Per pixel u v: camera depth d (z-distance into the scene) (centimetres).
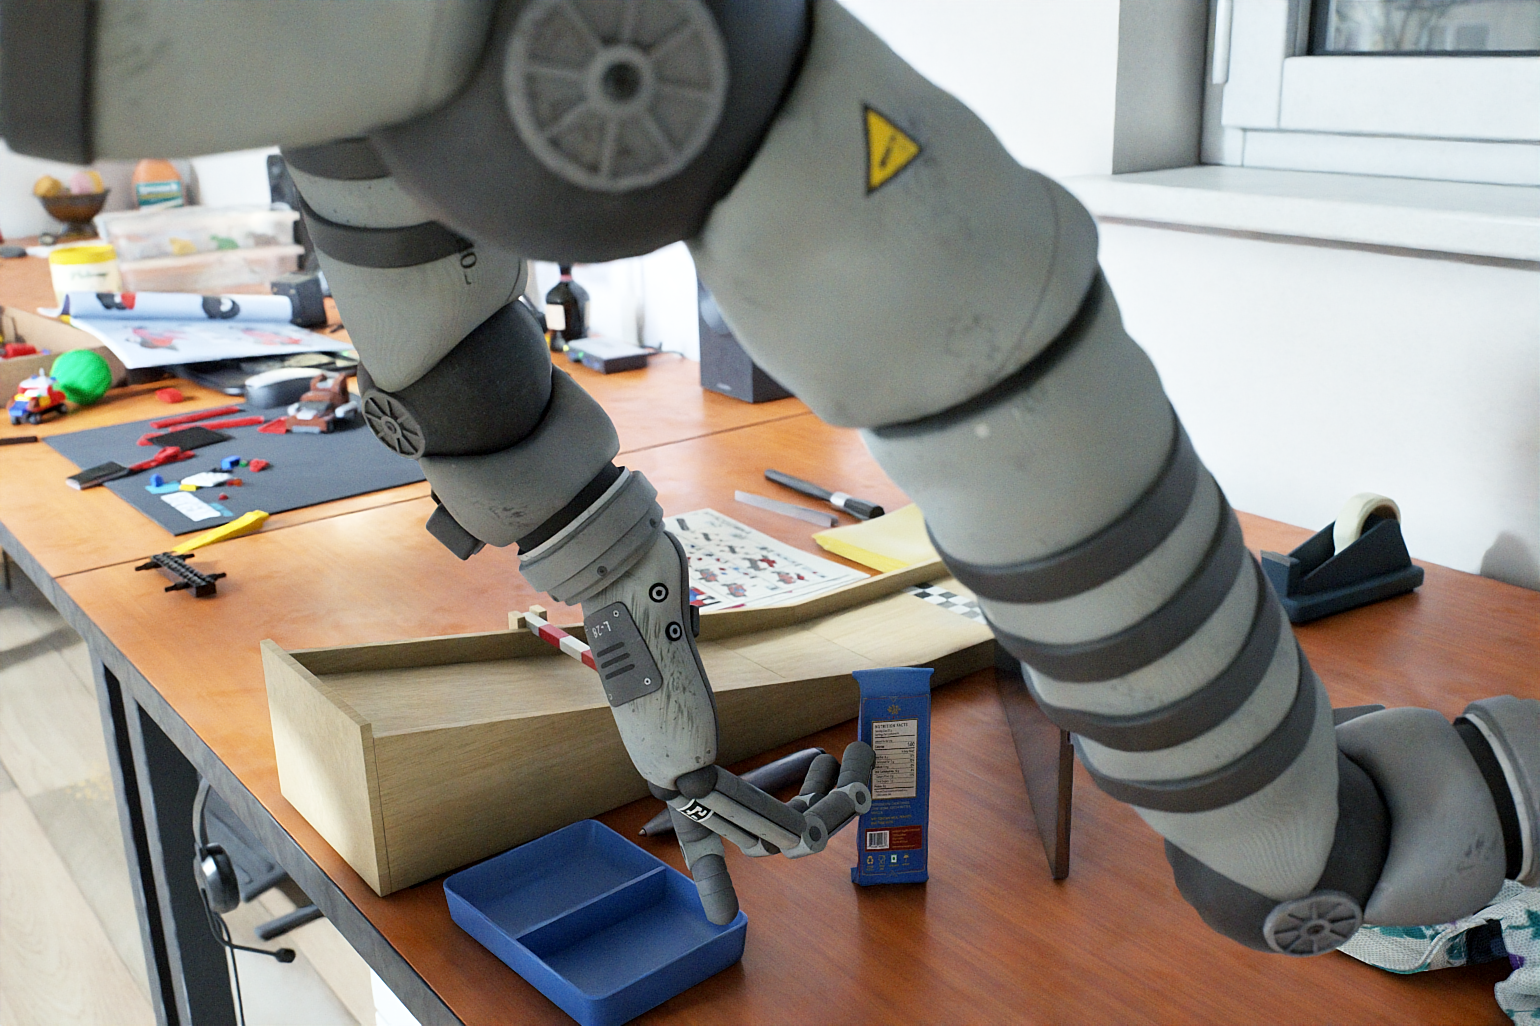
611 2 28.6
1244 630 43.3
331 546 125.5
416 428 57.6
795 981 67.1
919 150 33.5
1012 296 35.2
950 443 37.5
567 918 68.9
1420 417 117.8
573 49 28.8
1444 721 52.1
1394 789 51.5
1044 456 37.7
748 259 32.8
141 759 121.3
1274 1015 64.0
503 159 29.9
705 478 141.7
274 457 151.2
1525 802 49.6
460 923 71.0
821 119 32.0
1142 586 40.6
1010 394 36.9
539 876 75.1
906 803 72.2
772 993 66.3
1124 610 41.0
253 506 135.6
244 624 109.4
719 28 29.5
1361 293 119.6
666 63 29.4
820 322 34.1
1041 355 36.7
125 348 180.6
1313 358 124.3
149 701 100.6
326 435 159.0
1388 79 124.8
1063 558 39.6
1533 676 95.6
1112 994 65.6
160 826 122.7
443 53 28.3
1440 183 123.9
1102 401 37.8
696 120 30.1
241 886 199.9
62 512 136.4
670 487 139.3
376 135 31.8
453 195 31.3
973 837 78.5
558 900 73.1
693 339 197.3
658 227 32.0
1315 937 50.3
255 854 205.5
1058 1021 64.0
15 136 28.2
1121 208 130.6
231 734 92.2
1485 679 95.4
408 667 86.7
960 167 34.3
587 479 60.0
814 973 67.6
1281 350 126.6
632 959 68.3
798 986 66.7
